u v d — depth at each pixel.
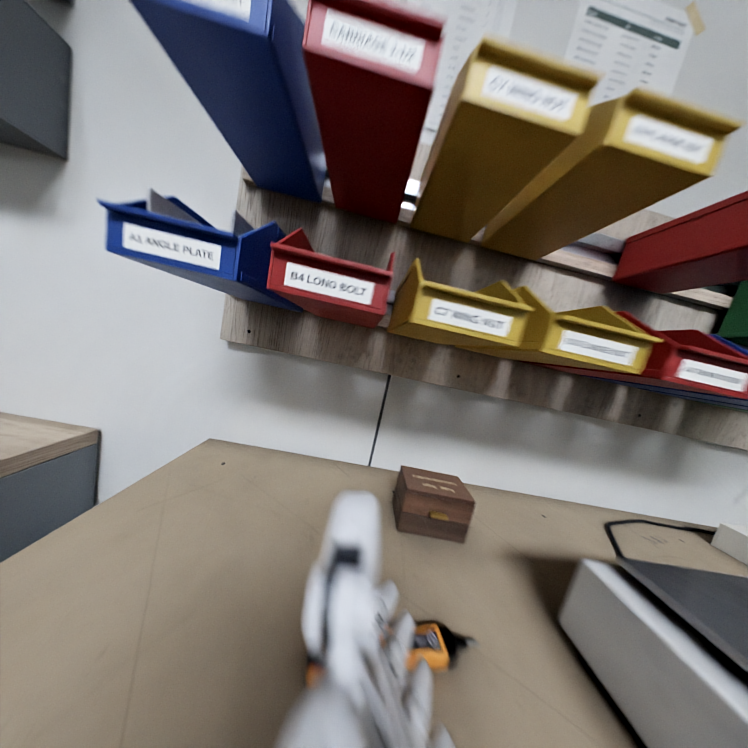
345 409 0.400
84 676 0.124
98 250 0.344
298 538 0.235
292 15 0.166
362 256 0.346
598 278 0.369
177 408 0.384
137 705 0.118
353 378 0.392
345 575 0.056
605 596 0.168
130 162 0.330
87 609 0.150
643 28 0.338
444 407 0.407
